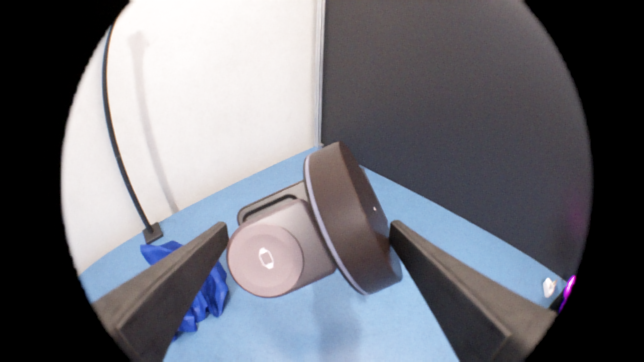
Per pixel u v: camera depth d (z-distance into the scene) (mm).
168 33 387
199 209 608
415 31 486
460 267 53
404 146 670
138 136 454
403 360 309
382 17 525
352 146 815
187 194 644
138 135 453
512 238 504
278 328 365
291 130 870
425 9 433
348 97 737
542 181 392
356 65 661
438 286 55
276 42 646
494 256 489
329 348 337
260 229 94
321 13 628
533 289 371
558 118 299
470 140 517
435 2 403
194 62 491
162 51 403
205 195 699
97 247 402
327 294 431
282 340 345
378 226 88
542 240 421
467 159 542
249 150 765
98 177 379
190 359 272
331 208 73
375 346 339
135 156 466
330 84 764
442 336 339
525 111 374
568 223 331
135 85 388
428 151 620
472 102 472
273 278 92
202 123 594
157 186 552
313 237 100
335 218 72
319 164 83
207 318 358
